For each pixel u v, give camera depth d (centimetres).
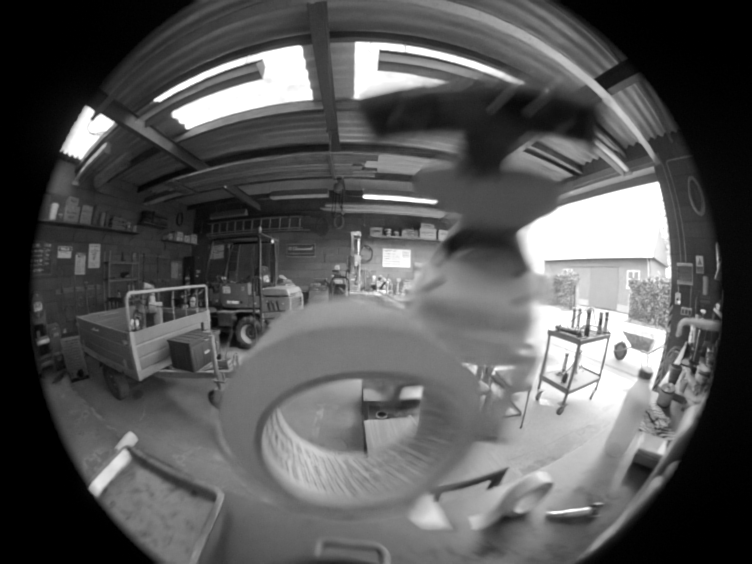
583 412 147.3
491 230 15.0
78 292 136.0
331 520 25.5
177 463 84.7
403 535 22.5
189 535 10.7
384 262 600.1
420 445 8.9
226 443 5.5
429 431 8.9
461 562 14.6
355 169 276.3
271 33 80.7
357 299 7.9
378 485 7.9
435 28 87.2
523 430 151.7
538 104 5.2
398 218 593.8
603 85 50.8
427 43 100.4
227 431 5.5
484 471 42.6
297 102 201.3
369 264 598.4
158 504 12.8
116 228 217.8
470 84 6.1
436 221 602.6
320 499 6.6
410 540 21.3
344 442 156.9
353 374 5.7
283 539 19.0
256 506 24.9
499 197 11.0
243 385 5.3
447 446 7.3
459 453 7.1
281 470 6.5
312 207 572.7
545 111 5.4
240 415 5.4
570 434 124.1
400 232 591.0
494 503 26.4
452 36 92.8
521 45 75.0
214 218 515.2
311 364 5.5
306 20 74.5
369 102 8.6
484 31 75.4
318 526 23.7
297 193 411.7
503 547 15.1
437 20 75.5
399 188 518.4
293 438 8.8
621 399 136.0
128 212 261.1
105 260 212.7
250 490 89.9
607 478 17.5
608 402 143.7
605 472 19.6
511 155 239.2
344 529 23.7
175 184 225.2
